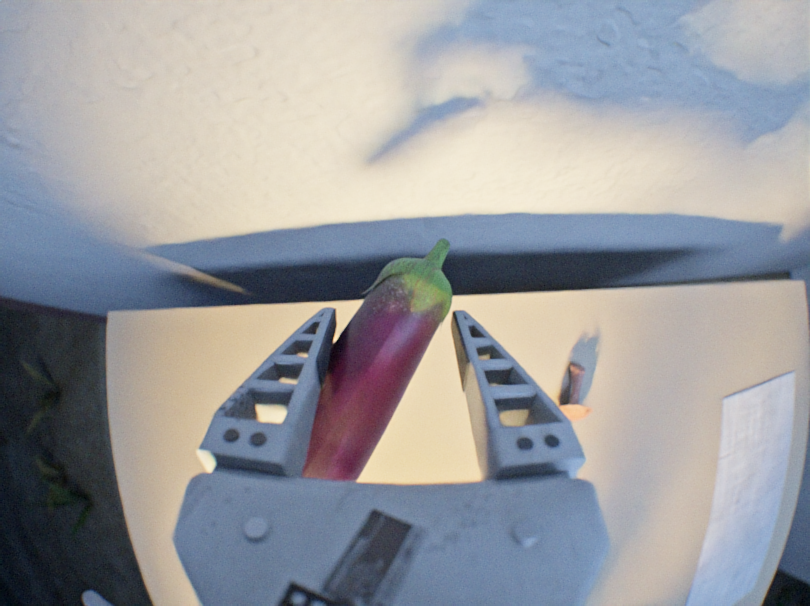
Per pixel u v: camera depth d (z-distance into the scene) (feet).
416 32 0.489
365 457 0.403
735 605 0.798
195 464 1.028
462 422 1.056
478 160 0.960
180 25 0.368
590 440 1.037
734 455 0.987
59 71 0.324
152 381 1.076
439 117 0.749
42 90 0.337
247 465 0.232
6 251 0.920
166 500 0.998
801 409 1.000
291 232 1.418
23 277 1.318
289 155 0.848
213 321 1.113
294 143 0.797
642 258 2.367
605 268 2.685
